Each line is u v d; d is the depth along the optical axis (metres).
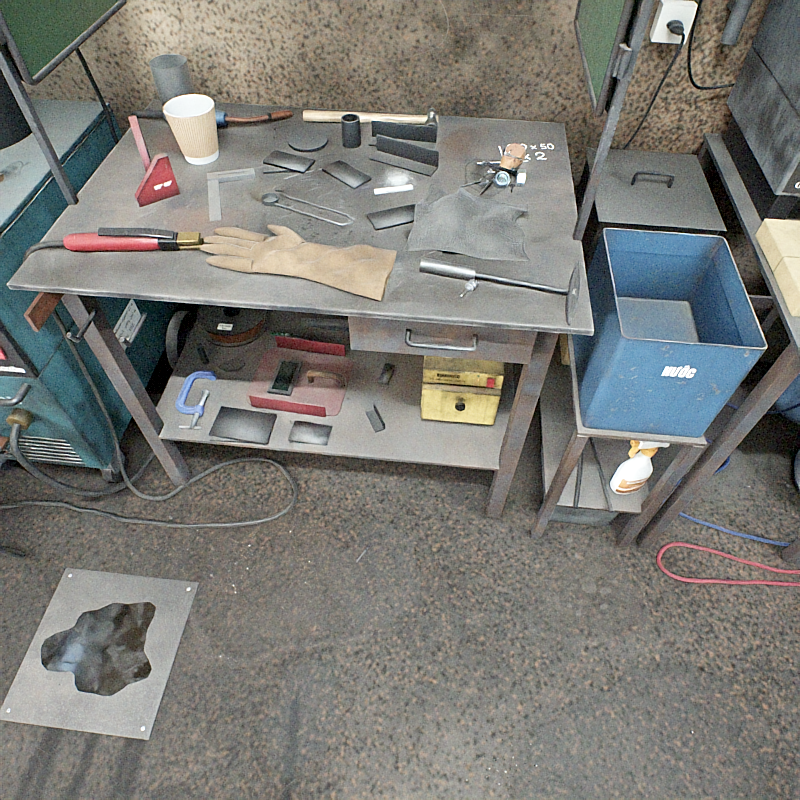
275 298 0.989
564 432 1.552
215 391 1.550
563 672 1.369
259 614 1.445
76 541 1.558
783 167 1.041
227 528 1.587
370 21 1.282
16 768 1.236
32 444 1.453
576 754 1.265
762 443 1.777
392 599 1.472
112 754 1.255
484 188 1.192
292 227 1.112
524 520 1.611
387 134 1.309
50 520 1.595
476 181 1.216
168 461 1.555
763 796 1.219
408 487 1.671
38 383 1.238
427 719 1.305
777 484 1.688
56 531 1.575
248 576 1.505
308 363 1.609
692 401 1.078
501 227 1.098
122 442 1.756
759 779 1.238
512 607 1.462
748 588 1.497
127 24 1.337
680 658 1.390
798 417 1.797
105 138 1.384
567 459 1.254
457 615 1.449
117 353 1.235
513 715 1.312
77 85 1.464
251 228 1.109
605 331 1.070
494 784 1.230
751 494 1.667
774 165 1.071
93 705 1.312
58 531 1.575
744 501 1.653
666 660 1.387
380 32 1.298
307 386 1.559
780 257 1.021
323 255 1.015
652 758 1.261
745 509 1.637
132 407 1.364
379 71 1.365
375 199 1.172
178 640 1.403
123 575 1.501
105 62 1.411
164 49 1.374
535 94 1.369
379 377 1.578
